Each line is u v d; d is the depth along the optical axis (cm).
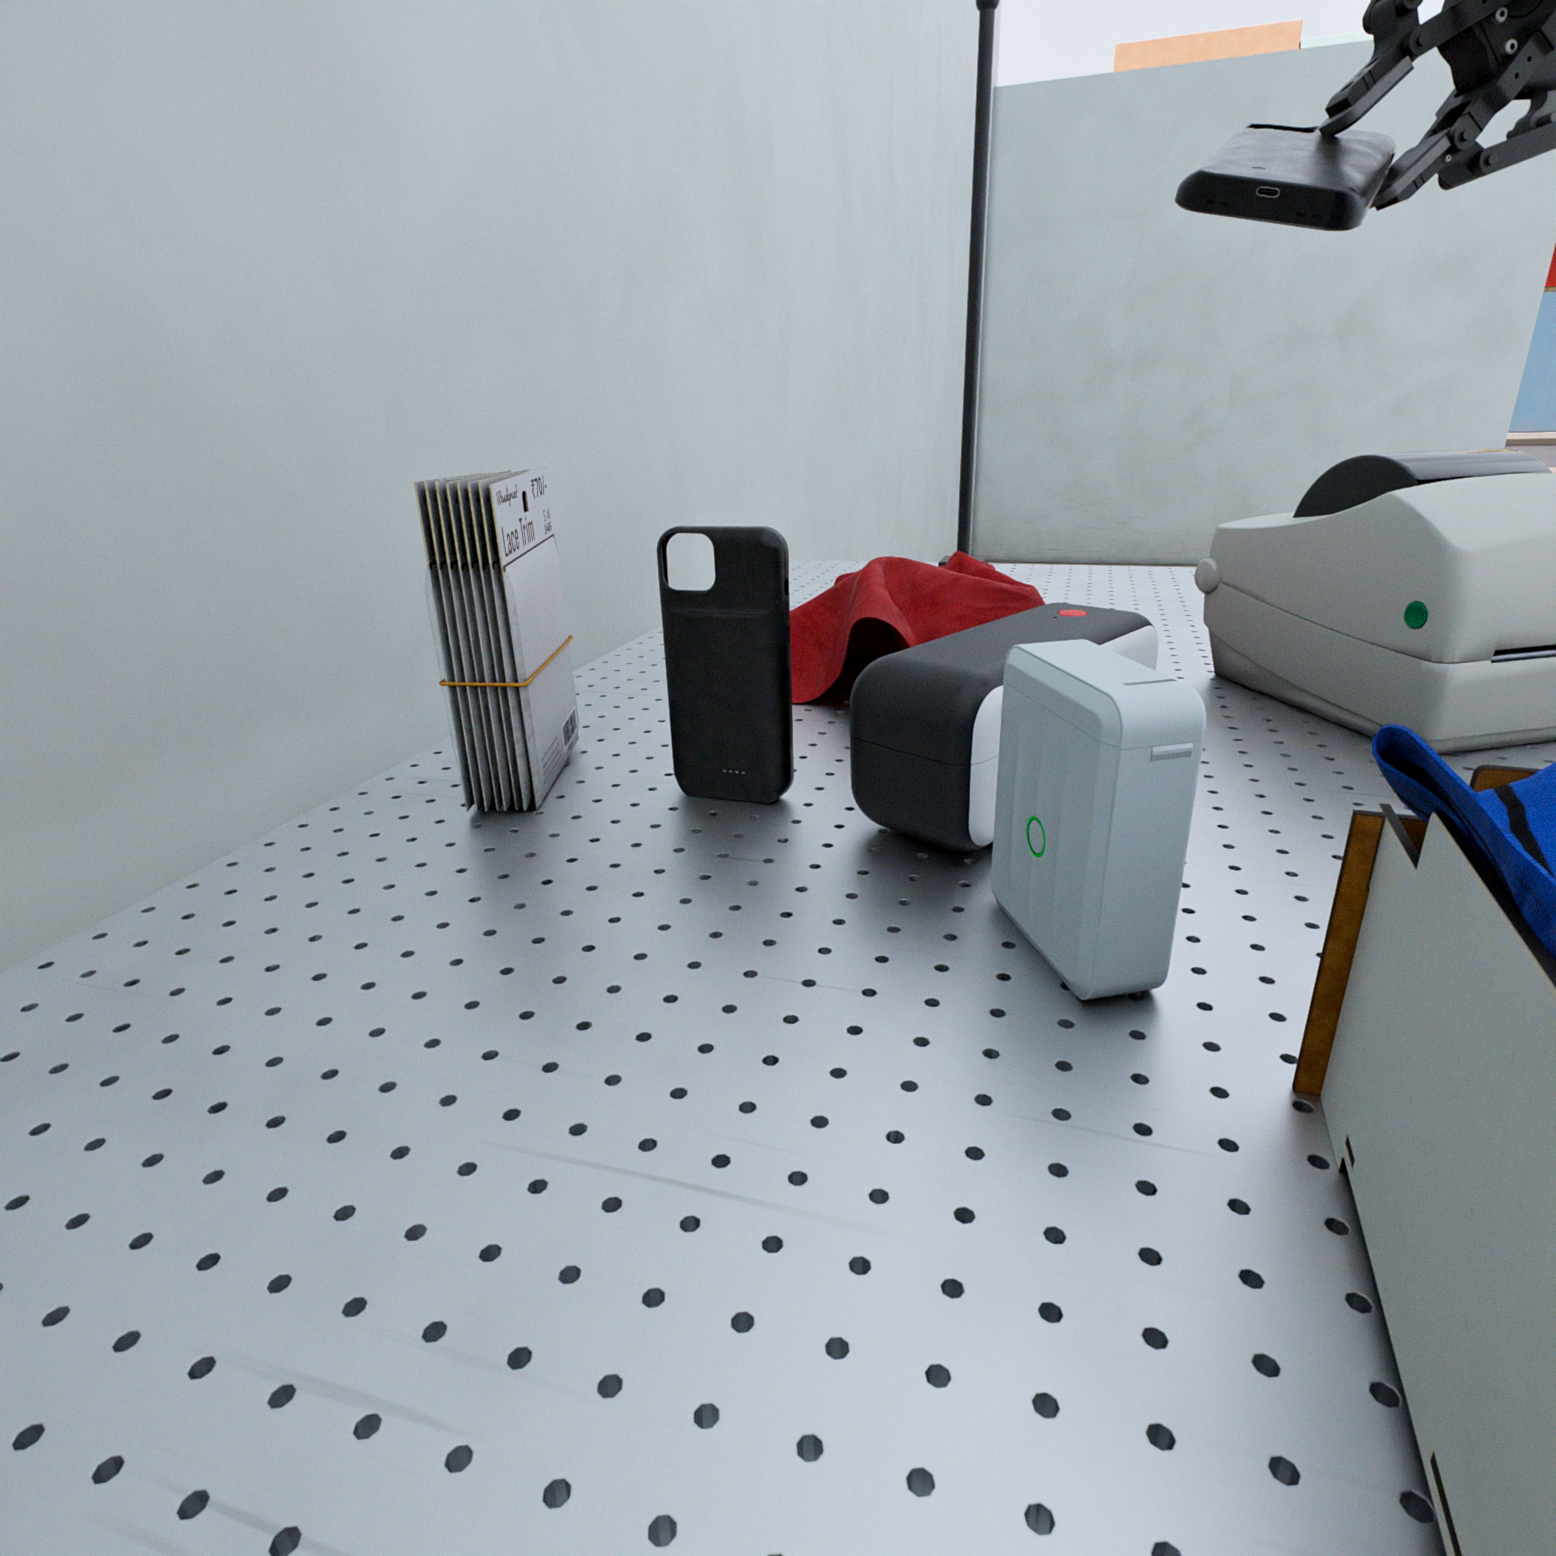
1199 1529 19.4
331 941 42.2
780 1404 22.1
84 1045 35.6
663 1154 29.6
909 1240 26.3
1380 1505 19.7
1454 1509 18.1
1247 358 500.2
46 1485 20.9
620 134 124.5
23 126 56.4
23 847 60.0
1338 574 62.2
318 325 79.0
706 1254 26.0
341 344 81.6
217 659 72.4
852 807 54.5
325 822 54.6
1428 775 23.4
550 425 114.4
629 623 139.5
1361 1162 26.0
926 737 44.7
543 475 58.4
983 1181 28.2
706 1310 24.4
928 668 45.6
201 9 66.6
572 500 120.8
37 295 57.9
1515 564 54.6
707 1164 29.1
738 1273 25.4
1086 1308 24.1
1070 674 34.4
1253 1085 31.7
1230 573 72.4
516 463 108.2
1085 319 515.9
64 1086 33.4
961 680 44.1
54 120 58.0
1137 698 31.8
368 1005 37.5
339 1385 22.8
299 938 42.5
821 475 234.2
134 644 65.9
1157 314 505.0
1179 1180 28.0
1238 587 71.7
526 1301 24.8
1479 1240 18.3
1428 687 56.8
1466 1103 19.6
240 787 75.5
